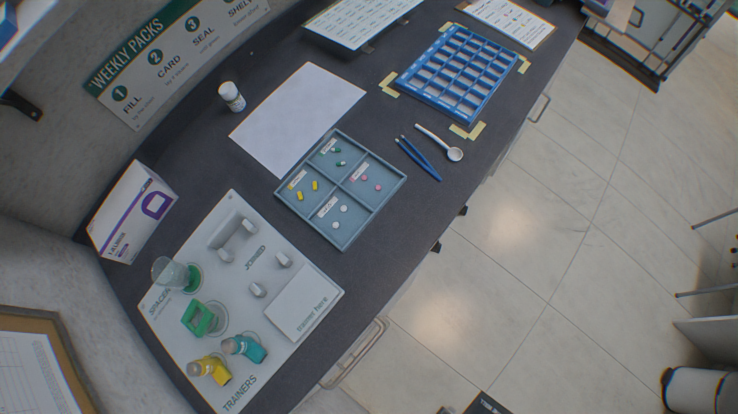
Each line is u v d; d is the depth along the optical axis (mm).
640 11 590
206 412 448
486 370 1199
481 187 1460
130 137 547
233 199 560
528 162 1472
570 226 1343
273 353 465
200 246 538
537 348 1194
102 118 466
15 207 380
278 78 655
